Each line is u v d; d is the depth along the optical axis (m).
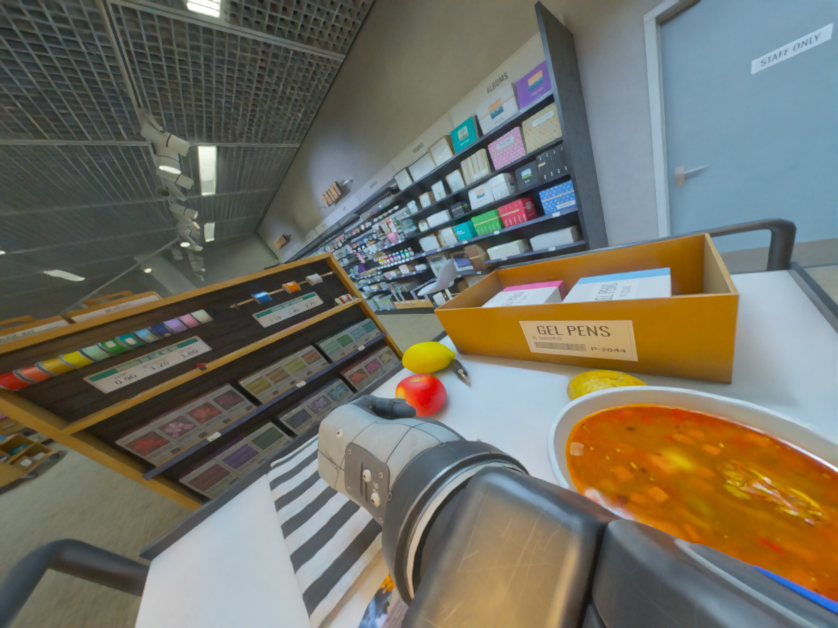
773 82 1.258
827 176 1.335
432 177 2.429
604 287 0.381
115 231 4.189
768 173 1.440
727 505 0.130
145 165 2.883
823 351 0.235
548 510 0.061
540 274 0.526
